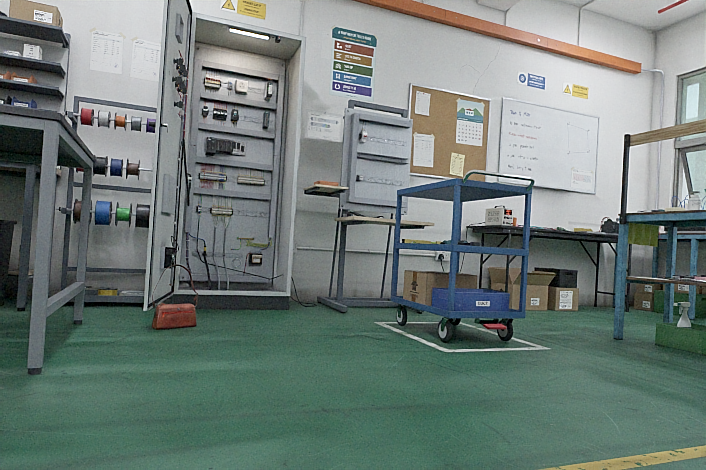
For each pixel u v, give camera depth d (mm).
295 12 4008
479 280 4597
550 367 2143
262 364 1895
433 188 2703
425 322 3267
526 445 1239
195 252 3643
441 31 4523
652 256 5444
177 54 2849
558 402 1627
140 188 3484
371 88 4264
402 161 3964
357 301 3855
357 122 3751
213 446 1121
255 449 1119
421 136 4438
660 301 4870
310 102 4060
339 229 4164
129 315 2842
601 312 4592
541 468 1109
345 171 3783
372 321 3173
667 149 5357
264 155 3841
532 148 4912
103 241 3497
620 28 5367
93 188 3471
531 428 1364
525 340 2799
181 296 3213
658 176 5418
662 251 5339
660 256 5356
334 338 2514
